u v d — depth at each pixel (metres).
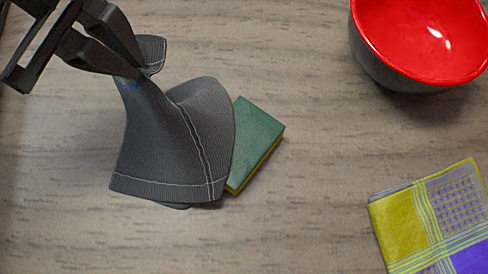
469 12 0.479
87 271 0.416
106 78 0.504
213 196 0.424
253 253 0.432
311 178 0.466
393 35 0.532
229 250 0.432
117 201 0.447
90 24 0.328
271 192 0.458
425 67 0.515
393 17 0.541
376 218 0.434
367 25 0.532
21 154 0.462
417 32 0.535
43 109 0.485
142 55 0.371
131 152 0.465
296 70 0.518
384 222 0.430
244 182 0.436
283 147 0.479
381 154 0.480
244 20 0.544
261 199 0.455
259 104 0.498
